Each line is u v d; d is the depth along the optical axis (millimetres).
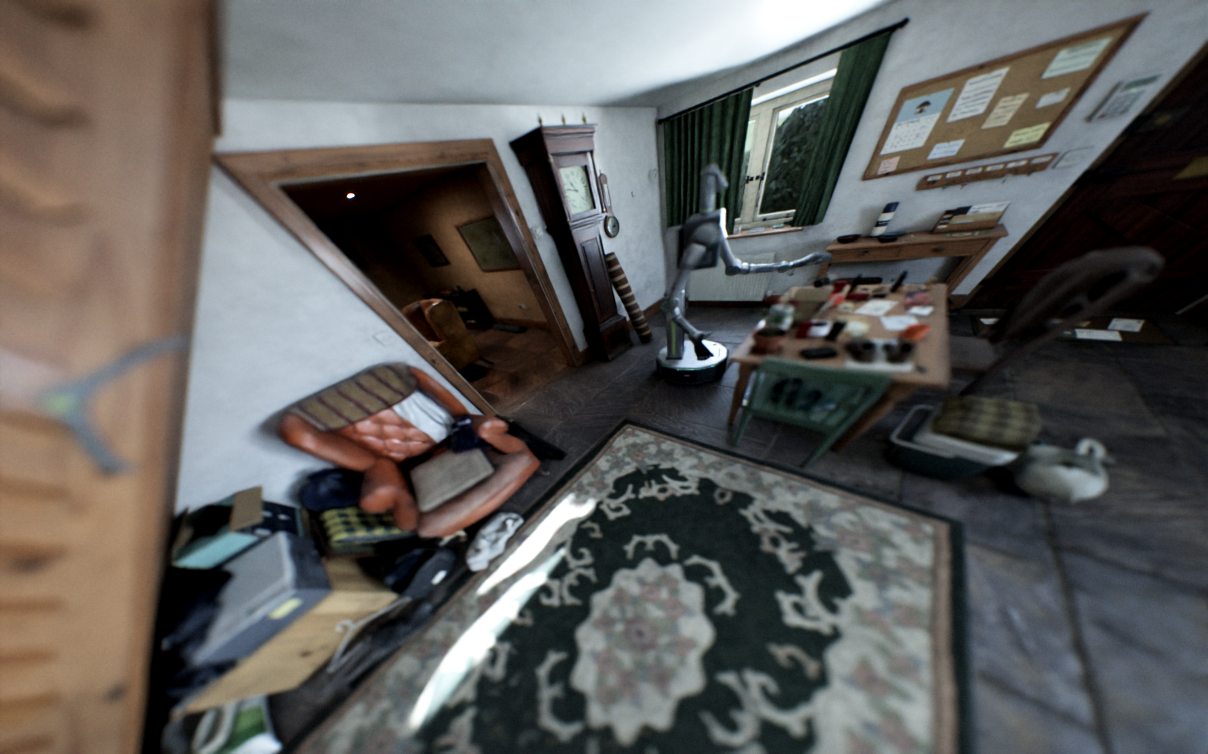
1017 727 743
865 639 922
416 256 4451
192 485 1215
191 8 452
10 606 540
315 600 1046
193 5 452
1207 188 1466
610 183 2273
